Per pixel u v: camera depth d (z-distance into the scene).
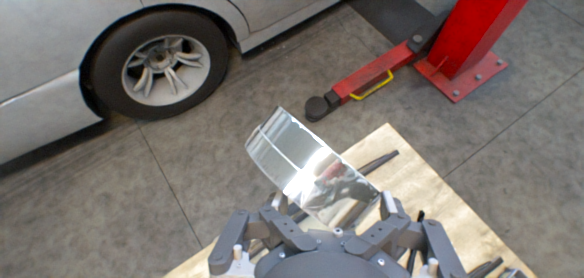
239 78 1.855
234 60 1.919
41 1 0.959
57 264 1.420
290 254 0.169
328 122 1.699
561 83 1.757
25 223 1.510
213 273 0.162
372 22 2.011
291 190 0.227
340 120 1.702
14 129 1.206
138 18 1.188
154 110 1.585
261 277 0.154
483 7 1.371
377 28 1.989
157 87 1.632
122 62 1.269
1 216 1.530
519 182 1.512
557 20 1.968
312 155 0.226
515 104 1.707
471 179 1.527
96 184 1.587
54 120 1.274
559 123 1.645
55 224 1.503
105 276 1.390
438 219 0.613
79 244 1.456
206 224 1.476
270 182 1.558
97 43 1.202
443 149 1.603
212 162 1.618
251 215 0.218
